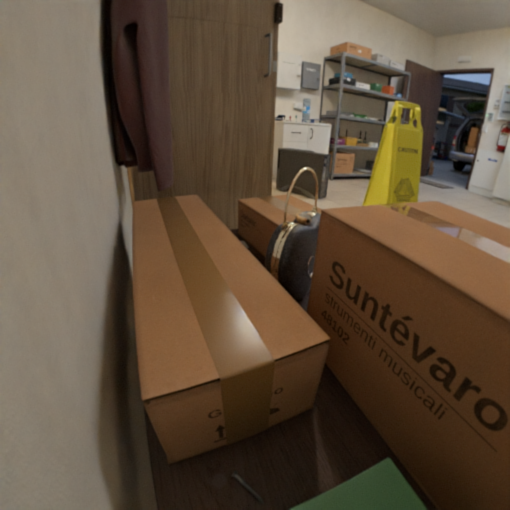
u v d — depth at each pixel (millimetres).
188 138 1098
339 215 297
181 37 907
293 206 669
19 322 108
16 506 65
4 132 109
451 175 5914
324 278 330
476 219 320
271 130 1237
